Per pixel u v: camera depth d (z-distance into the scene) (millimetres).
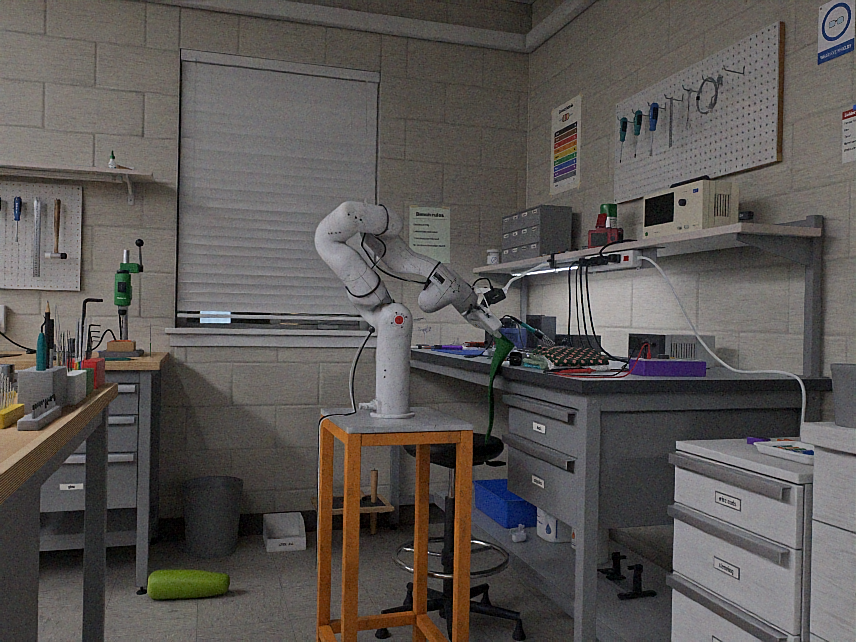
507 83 3832
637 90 2898
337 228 1953
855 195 1908
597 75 3192
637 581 2304
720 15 2428
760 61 2213
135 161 3313
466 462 1916
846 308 1928
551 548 2787
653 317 2759
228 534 3164
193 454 3397
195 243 3426
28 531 1047
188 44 3374
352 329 3784
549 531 2859
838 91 1965
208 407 3416
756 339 2241
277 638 2368
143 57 3319
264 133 3510
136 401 2700
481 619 2551
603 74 3143
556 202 3545
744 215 1978
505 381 2280
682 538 1718
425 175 3708
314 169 3570
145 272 3333
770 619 1449
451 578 2278
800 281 2079
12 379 1441
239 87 3462
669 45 2695
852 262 1913
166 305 3357
